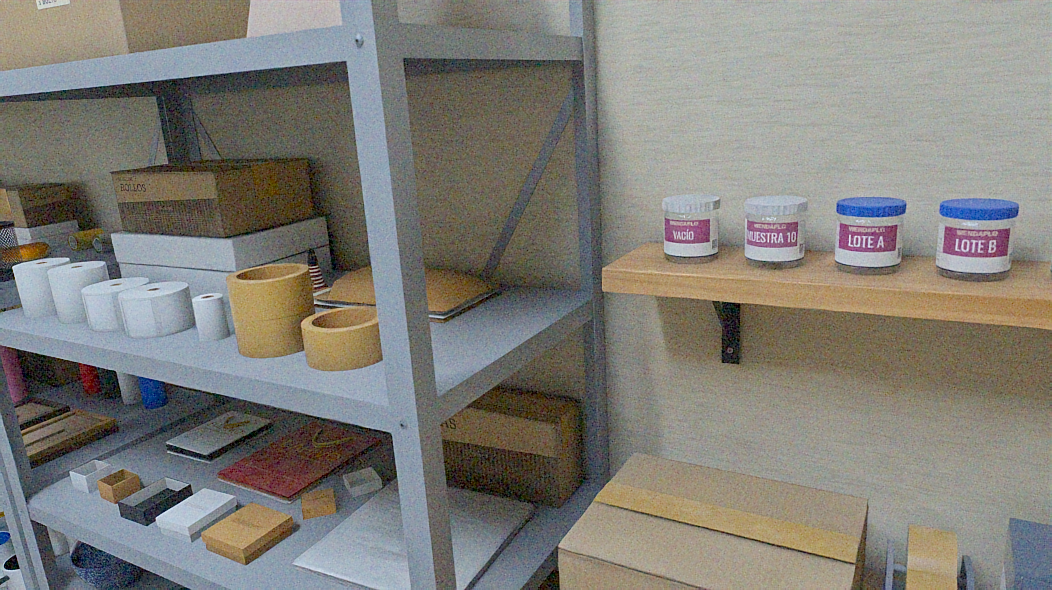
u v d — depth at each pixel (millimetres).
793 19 858
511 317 984
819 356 946
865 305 748
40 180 1763
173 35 929
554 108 1040
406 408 708
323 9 812
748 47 890
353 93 638
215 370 855
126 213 1238
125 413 1562
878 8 812
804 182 899
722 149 938
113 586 1507
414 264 682
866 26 823
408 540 758
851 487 971
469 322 974
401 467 734
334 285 1080
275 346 883
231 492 1210
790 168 903
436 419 733
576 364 1136
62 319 1093
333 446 1318
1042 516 865
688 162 964
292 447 1324
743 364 1000
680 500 882
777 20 866
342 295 1065
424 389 711
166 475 1281
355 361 827
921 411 902
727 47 902
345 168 1266
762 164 918
